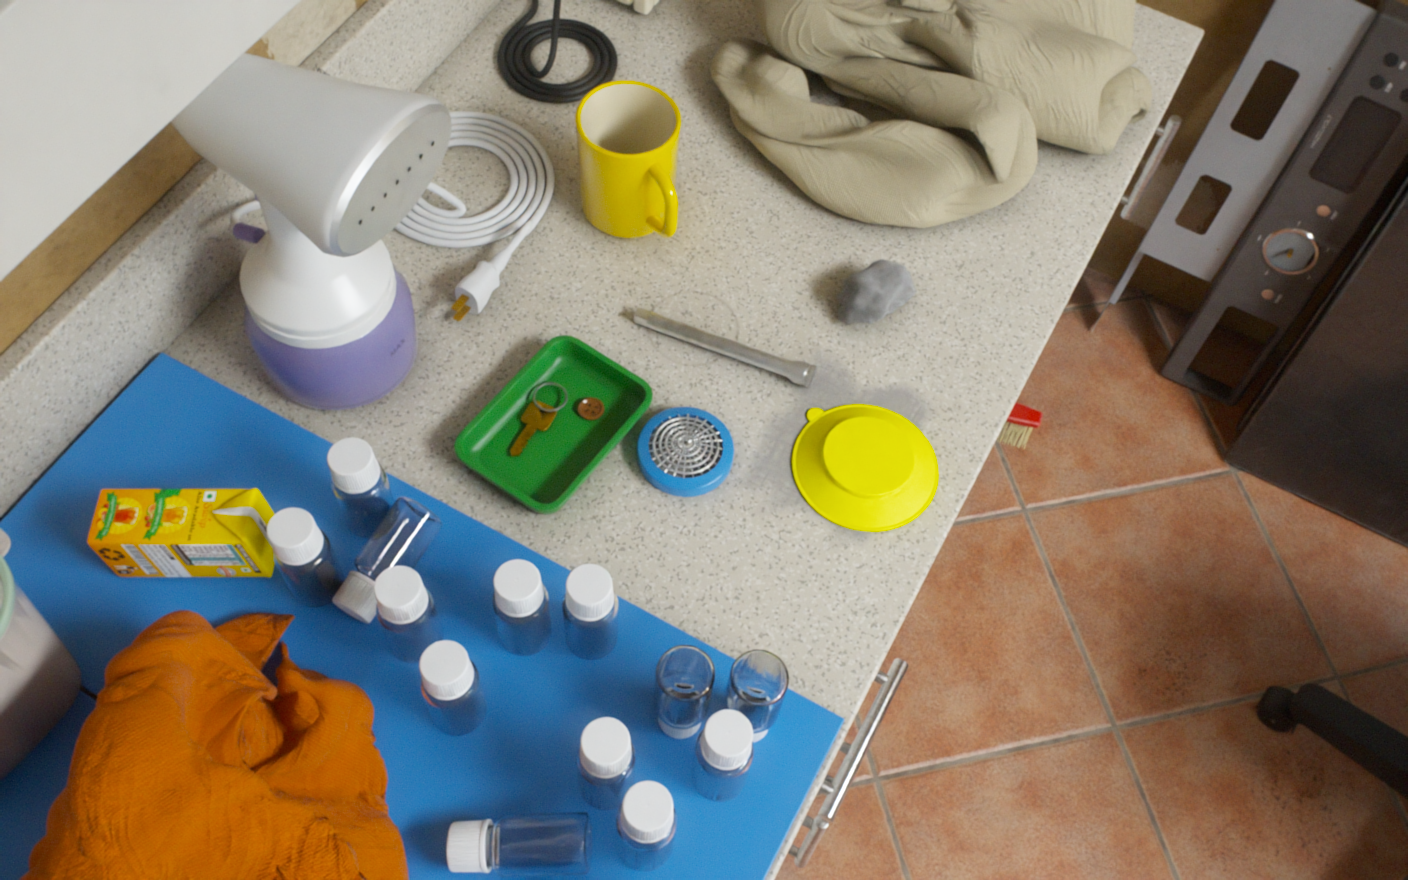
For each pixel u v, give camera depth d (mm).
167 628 729
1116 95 1077
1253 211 1849
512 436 927
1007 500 1972
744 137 1093
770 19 1077
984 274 1031
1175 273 2131
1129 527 1959
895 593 883
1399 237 1675
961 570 1906
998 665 1832
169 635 717
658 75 1125
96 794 646
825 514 908
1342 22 1604
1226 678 1842
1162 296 2184
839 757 1750
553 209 1041
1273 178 1799
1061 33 1063
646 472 909
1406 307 1728
